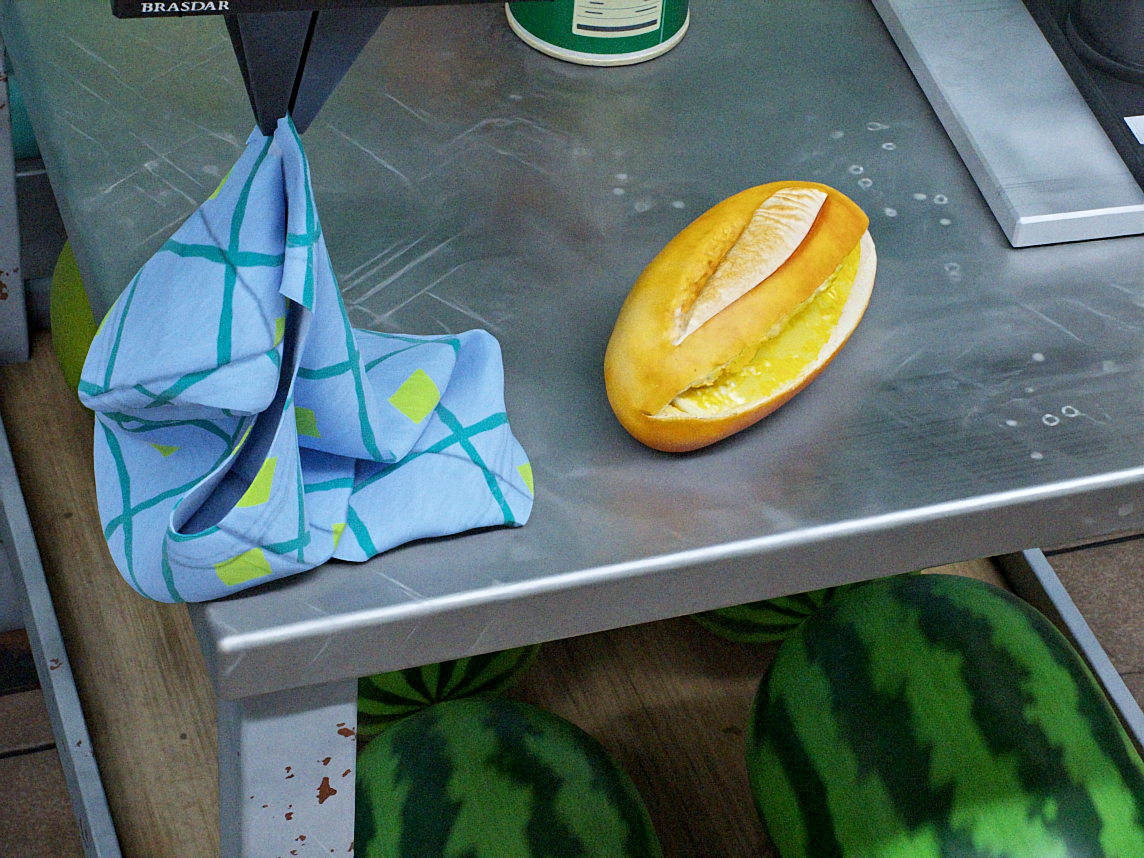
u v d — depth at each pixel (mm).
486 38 1181
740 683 1637
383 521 950
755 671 1645
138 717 1587
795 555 981
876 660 1415
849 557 991
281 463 902
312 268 860
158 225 1076
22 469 1726
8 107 1671
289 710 966
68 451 1740
